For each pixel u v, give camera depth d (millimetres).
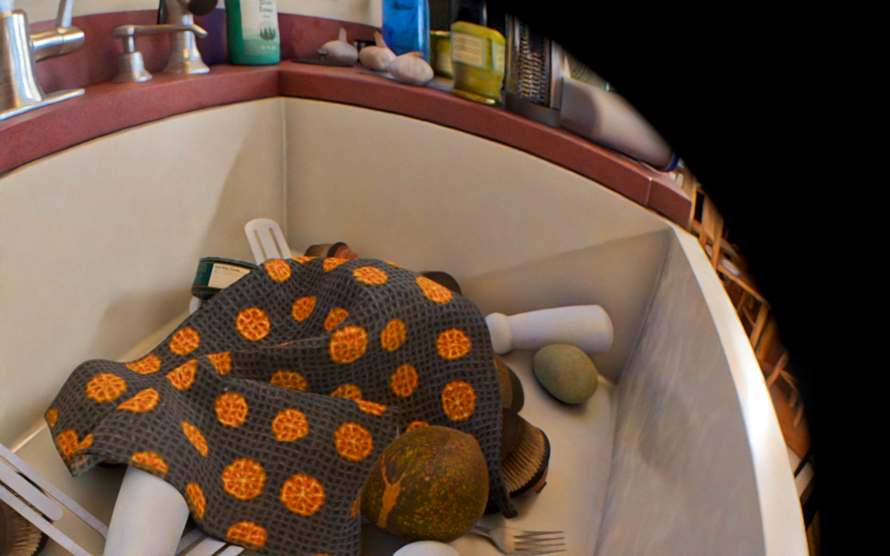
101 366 419
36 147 332
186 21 400
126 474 385
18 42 289
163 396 398
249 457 415
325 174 546
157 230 474
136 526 351
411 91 405
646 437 310
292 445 408
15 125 304
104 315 481
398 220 537
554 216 408
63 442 403
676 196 294
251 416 418
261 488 408
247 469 414
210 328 443
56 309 432
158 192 446
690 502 189
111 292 472
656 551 220
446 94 407
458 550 379
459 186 457
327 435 407
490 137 394
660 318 335
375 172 507
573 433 445
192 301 520
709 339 197
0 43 282
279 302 442
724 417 163
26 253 376
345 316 404
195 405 422
